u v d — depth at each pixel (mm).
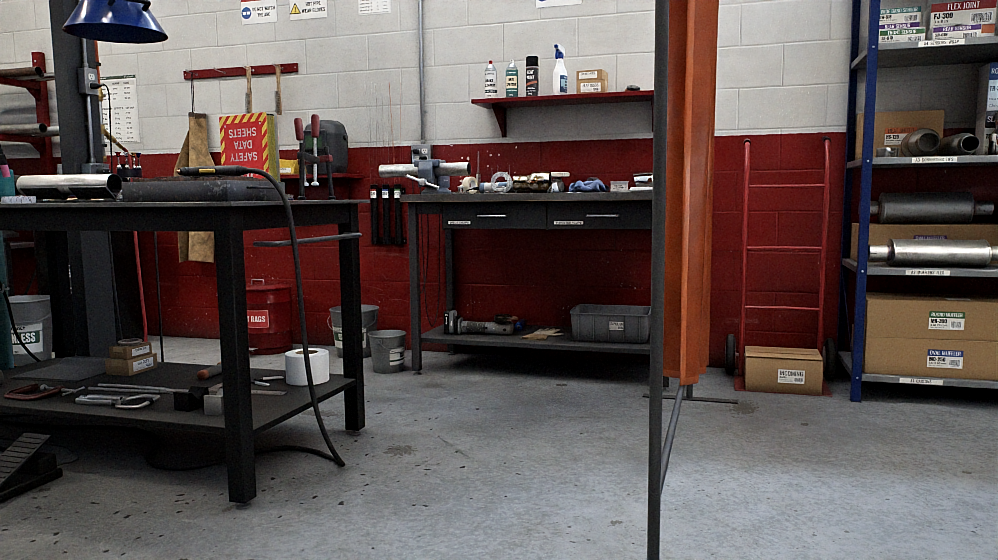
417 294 3632
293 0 4246
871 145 3006
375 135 4195
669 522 2004
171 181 2065
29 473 2315
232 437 2083
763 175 3611
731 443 2633
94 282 3416
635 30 3709
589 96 3568
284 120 4356
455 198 3460
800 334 3646
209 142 4527
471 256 4109
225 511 2102
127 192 2113
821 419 2902
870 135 3002
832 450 2551
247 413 2097
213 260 4502
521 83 3912
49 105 4859
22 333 3868
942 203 3234
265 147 2616
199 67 4486
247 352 2089
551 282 3990
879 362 3122
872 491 2198
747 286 3693
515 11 3876
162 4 4511
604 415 2982
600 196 3258
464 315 4163
